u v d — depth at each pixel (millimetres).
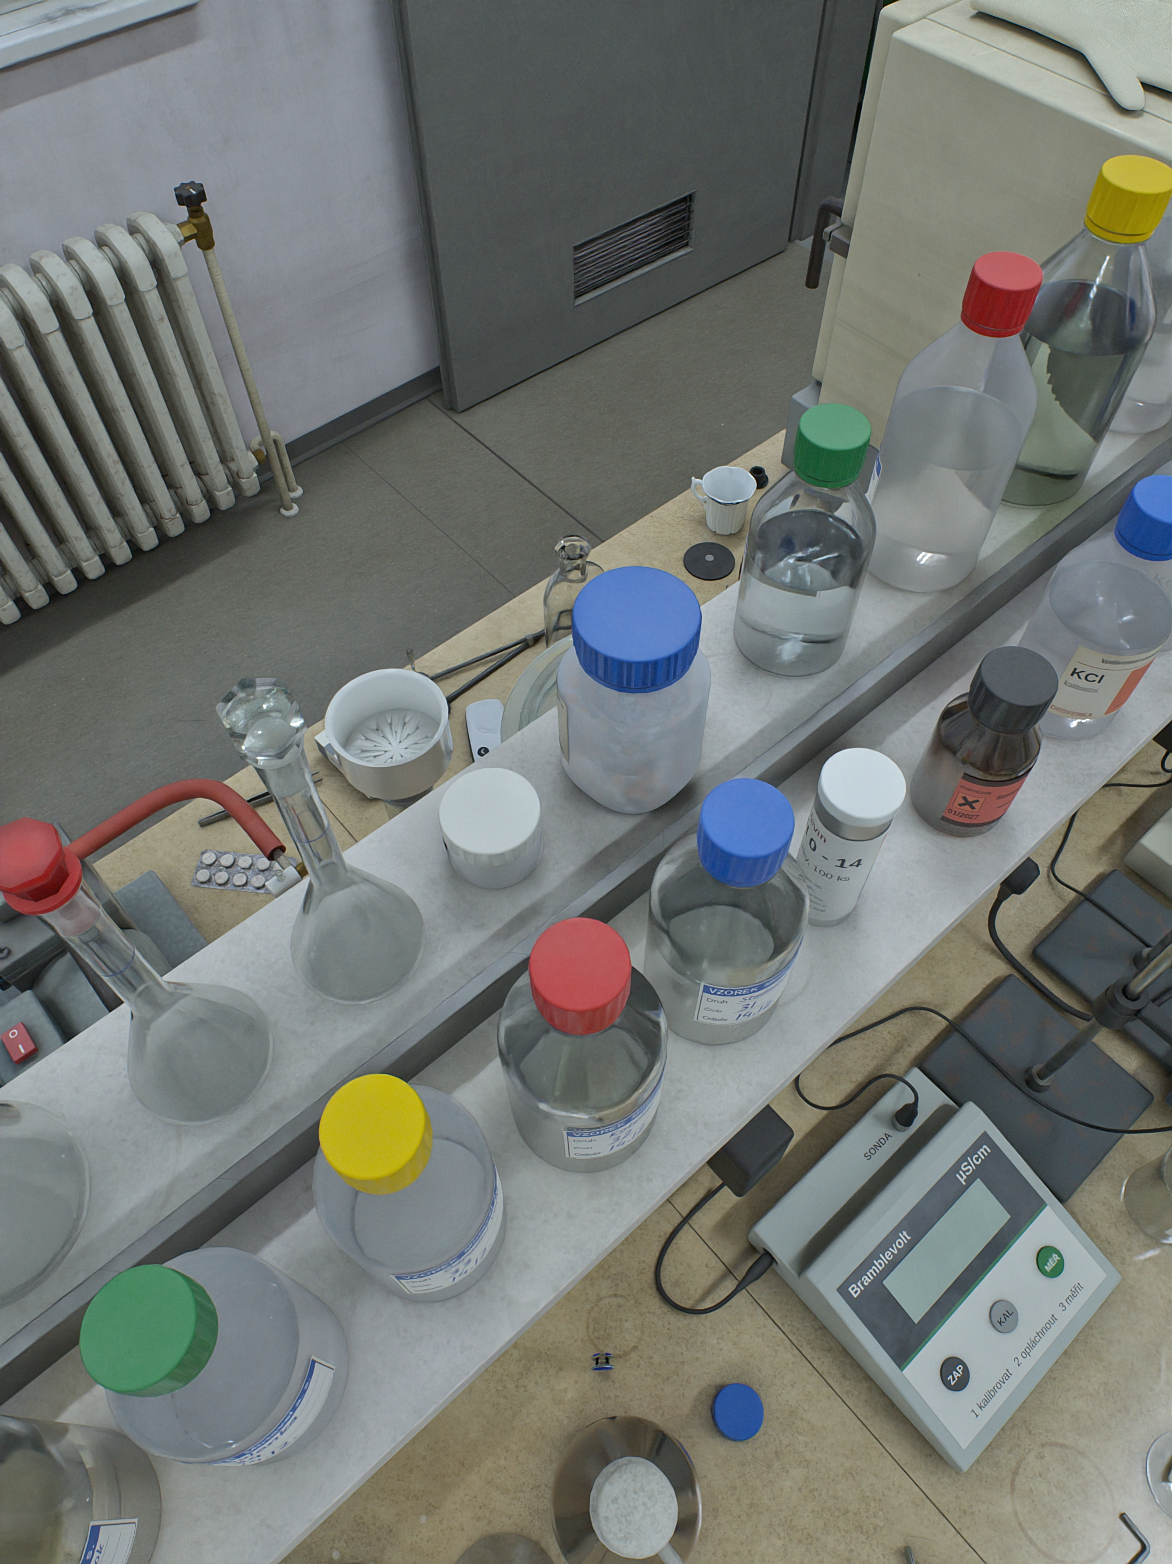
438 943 500
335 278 2306
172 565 2370
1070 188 862
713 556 1251
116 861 1038
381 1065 438
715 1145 450
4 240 1827
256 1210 436
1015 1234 804
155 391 1966
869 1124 853
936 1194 803
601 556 1259
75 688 2183
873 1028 944
